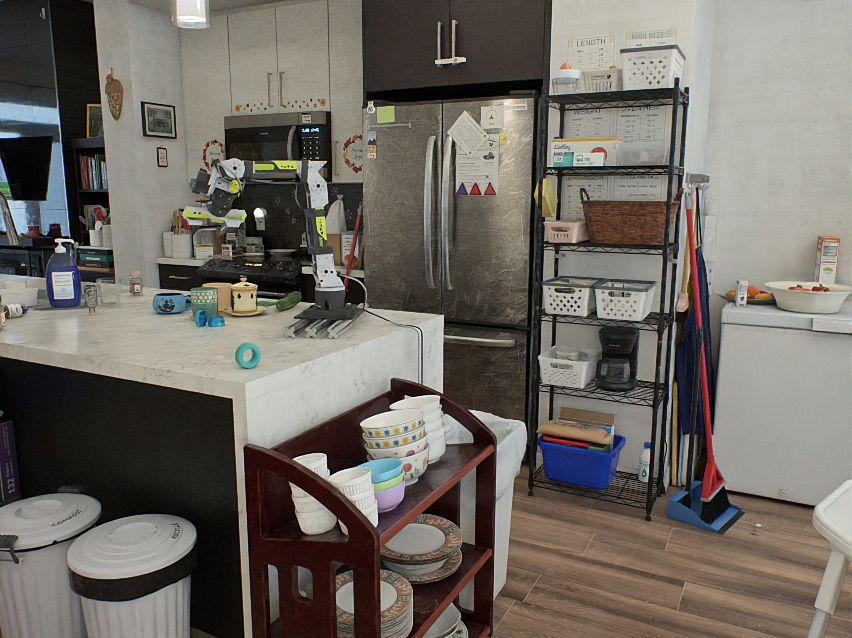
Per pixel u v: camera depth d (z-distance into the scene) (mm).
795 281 3148
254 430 1550
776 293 2979
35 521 1963
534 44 3089
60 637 2001
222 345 1883
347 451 1803
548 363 2952
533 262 3268
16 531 1921
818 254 3210
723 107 3388
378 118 3428
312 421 1743
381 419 1777
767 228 3384
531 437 3036
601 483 2953
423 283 3461
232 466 1951
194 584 2108
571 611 2233
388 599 1581
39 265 5441
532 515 2899
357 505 1417
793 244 3343
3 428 2380
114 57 4245
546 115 3115
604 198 3014
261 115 4186
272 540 1492
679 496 2898
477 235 3283
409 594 1586
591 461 2944
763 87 3296
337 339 1966
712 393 3167
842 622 2182
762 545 2658
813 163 3251
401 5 3355
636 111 2896
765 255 3407
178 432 2032
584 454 2935
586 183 3040
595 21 2915
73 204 5236
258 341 1935
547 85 3091
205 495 2021
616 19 2876
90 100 5286
